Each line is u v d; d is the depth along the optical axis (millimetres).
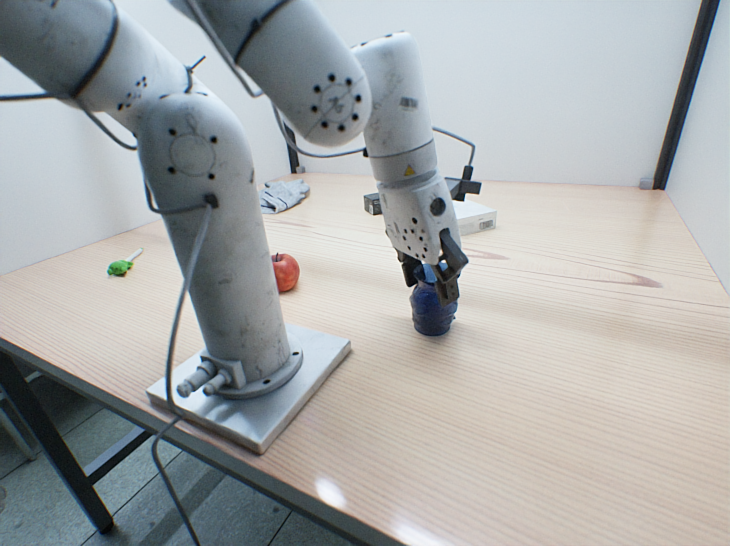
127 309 666
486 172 1303
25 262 880
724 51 779
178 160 313
